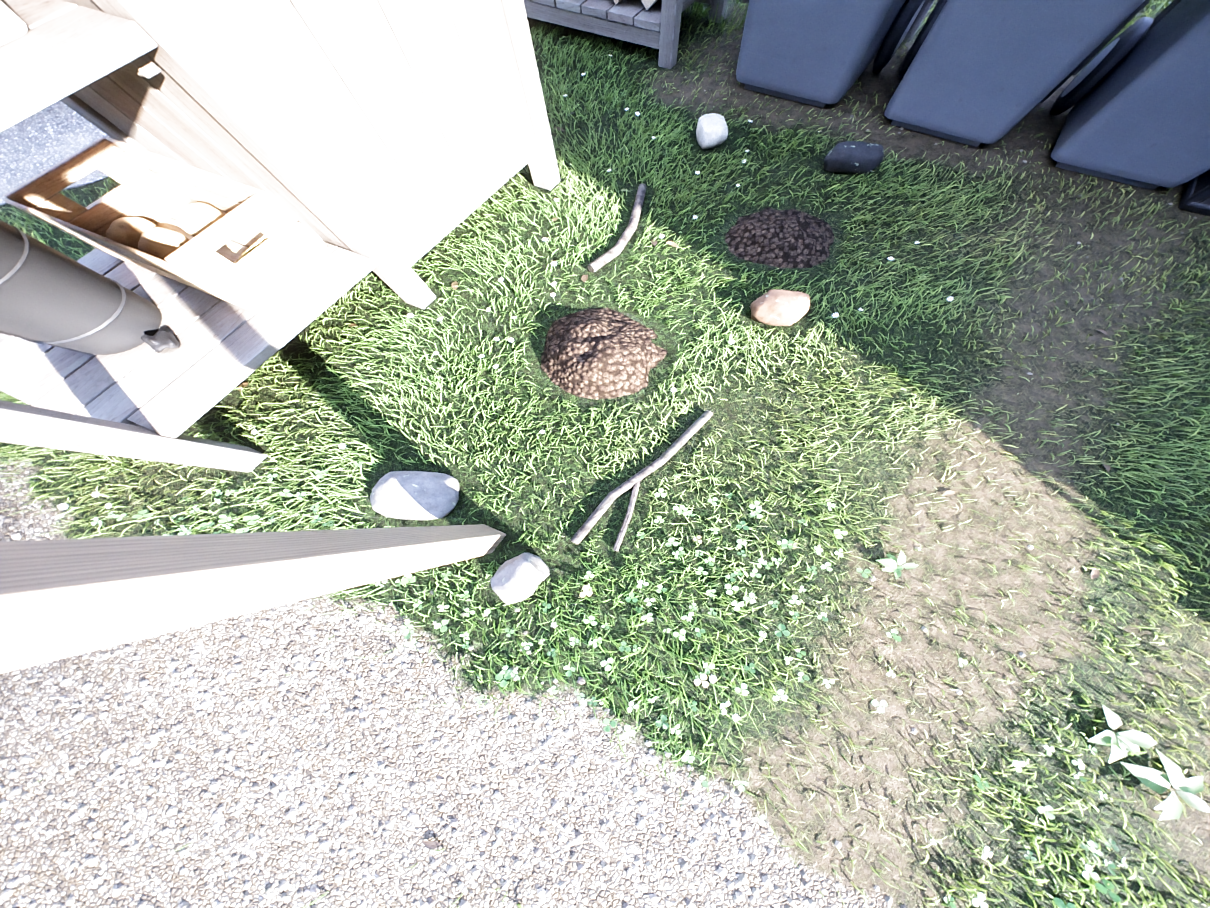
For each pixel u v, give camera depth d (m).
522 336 0.819
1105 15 0.720
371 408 0.765
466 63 0.620
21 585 0.141
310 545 0.283
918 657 0.615
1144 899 0.514
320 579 0.287
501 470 0.721
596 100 1.073
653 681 0.606
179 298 0.650
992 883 0.525
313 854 0.539
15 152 1.010
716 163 0.975
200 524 0.668
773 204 0.940
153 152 0.641
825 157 0.952
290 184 0.537
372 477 0.718
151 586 0.178
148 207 0.672
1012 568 0.659
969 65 0.855
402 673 0.612
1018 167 0.978
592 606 0.632
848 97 1.072
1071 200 0.940
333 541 0.309
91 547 0.179
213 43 0.396
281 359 0.803
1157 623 0.610
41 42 0.343
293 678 0.610
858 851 0.537
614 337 0.740
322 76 0.485
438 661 0.616
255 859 0.537
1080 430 0.742
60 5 0.363
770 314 0.786
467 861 0.535
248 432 0.749
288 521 0.692
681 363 0.795
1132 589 0.647
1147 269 0.869
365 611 0.642
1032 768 0.567
